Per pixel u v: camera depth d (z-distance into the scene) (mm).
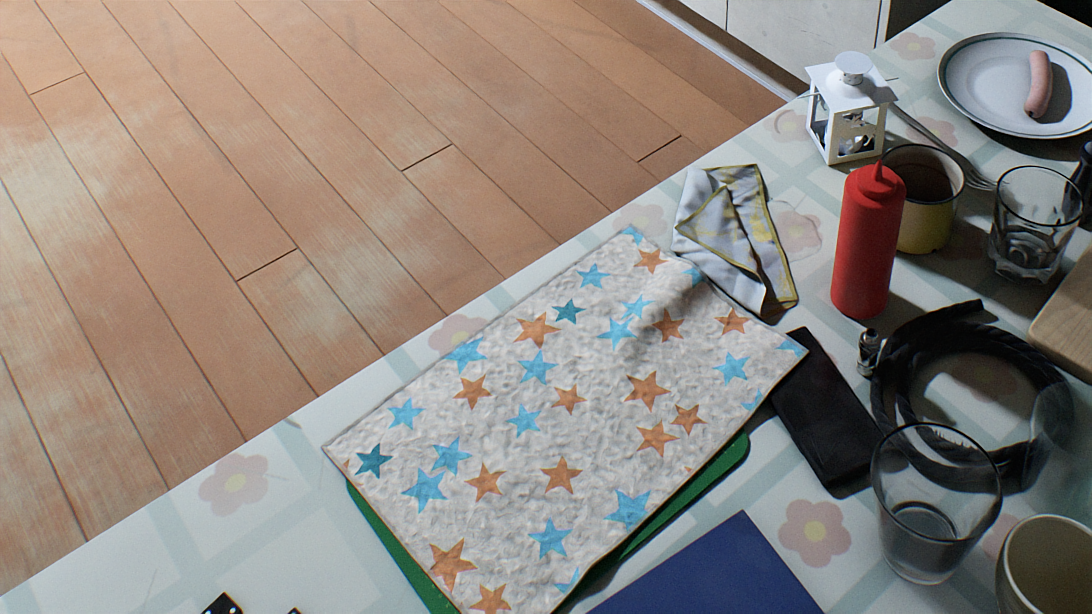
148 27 2771
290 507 951
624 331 1078
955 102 1326
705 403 1018
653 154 2363
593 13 2777
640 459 974
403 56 2654
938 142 1280
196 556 919
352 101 2525
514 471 967
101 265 2149
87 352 1986
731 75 2569
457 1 2832
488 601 878
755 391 1022
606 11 2783
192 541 929
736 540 902
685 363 1054
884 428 986
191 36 2736
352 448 990
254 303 2066
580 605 879
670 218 1210
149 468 1800
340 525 937
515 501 945
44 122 2491
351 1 2842
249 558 916
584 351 1067
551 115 2471
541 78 2577
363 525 937
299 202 2273
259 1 2851
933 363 1053
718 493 953
